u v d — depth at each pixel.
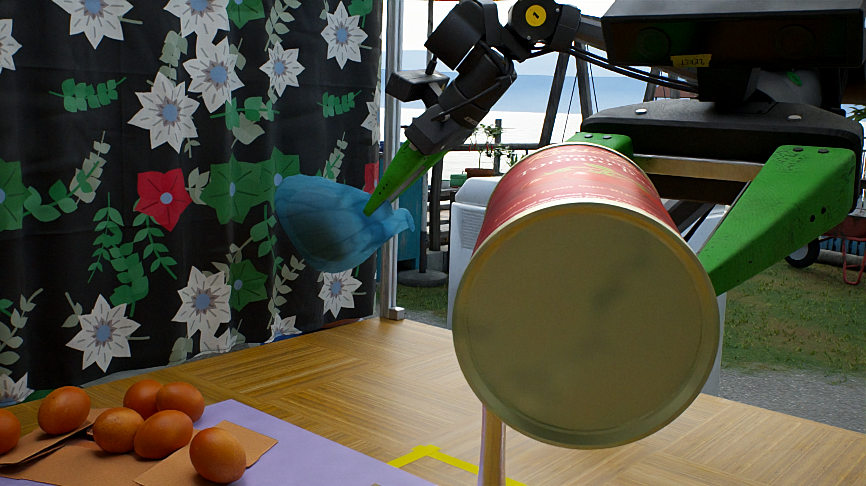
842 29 0.380
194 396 0.880
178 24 1.051
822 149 0.374
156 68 1.032
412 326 1.322
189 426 0.799
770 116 0.408
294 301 1.249
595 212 0.226
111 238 1.029
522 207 0.241
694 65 0.430
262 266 1.189
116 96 1.009
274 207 1.201
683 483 0.791
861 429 3.328
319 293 1.282
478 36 0.968
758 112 0.416
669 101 0.453
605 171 0.275
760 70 0.457
